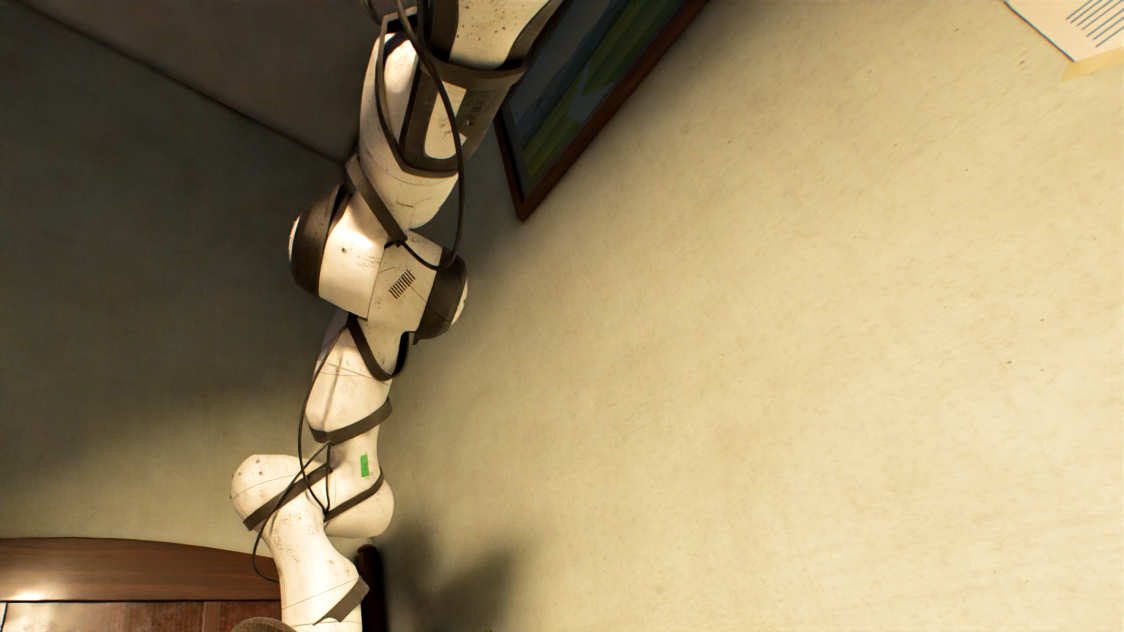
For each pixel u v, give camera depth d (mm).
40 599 1102
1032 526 446
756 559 641
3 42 1618
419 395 1493
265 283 1847
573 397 947
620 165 900
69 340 1395
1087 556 419
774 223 661
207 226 1797
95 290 1487
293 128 2186
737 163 712
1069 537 428
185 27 1822
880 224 562
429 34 264
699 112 772
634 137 878
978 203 495
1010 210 476
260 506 621
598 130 946
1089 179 437
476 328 1259
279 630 257
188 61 1919
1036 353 453
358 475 682
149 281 1594
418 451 1466
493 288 1211
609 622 828
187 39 1855
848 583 557
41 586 1111
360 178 471
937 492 501
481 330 1239
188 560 1297
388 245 516
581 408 926
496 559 1102
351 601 630
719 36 755
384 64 369
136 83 1857
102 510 1287
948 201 515
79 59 1756
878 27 581
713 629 680
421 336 592
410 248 492
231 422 1572
